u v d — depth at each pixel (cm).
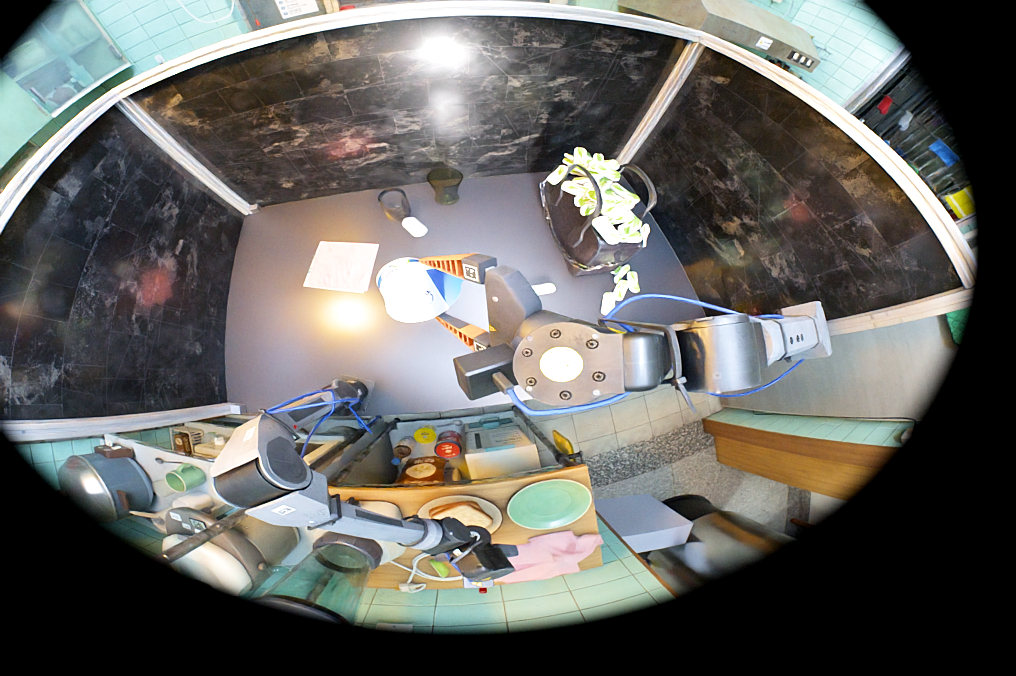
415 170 78.7
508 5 31.3
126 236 36.9
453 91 52.8
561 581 21.0
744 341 11.3
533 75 49.9
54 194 21.4
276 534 26.5
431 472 77.0
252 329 60.9
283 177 71.0
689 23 49.6
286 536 27.7
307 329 61.4
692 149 54.8
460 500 37.9
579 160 59.5
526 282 23.3
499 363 17.3
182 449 61.8
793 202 33.5
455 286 34.2
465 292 66.3
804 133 26.9
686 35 34.5
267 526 27.5
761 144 36.5
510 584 22.4
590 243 54.6
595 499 83.8
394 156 71.4
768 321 14.9
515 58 45.2
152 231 43.8
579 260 60.5
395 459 75.2
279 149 60.4
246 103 44.7
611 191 54.6
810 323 15.7
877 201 17.9
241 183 69.1
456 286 34.3
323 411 33.3
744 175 43.0
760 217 41.6
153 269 42.8
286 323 62.1
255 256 72.5
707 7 40.6
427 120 60.5
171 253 48.7
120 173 35.1
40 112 27.8
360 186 82.1
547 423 111.7
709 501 69.0
